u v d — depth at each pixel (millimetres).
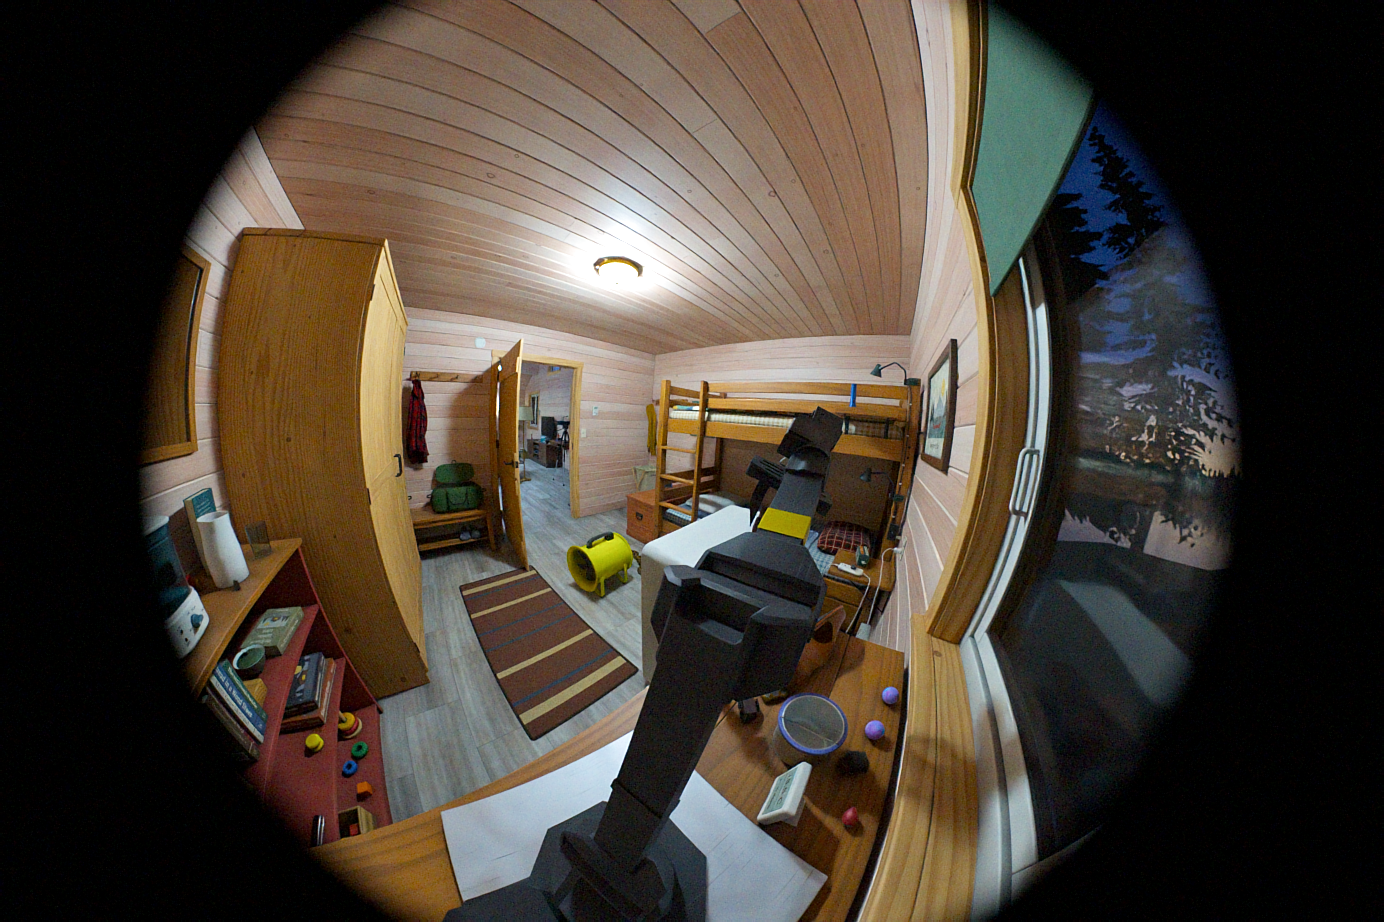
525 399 8499
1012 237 167
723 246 1221
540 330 2613
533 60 210
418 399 1679
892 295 1356
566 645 1323
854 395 1318
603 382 3398
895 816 107
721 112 443
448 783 384
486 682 920
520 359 1750
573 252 1268
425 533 1936
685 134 537
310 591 380
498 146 468
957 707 215
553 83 296
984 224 235
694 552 1012
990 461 329
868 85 246
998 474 318
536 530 2837
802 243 1088
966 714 197
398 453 1313
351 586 563
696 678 112
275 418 321
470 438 2241
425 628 1093
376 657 594
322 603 447
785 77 295
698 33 195
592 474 3485
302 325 345
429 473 1949
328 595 475
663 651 126
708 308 2124
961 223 315
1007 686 160
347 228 482
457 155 439
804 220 912
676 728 105
